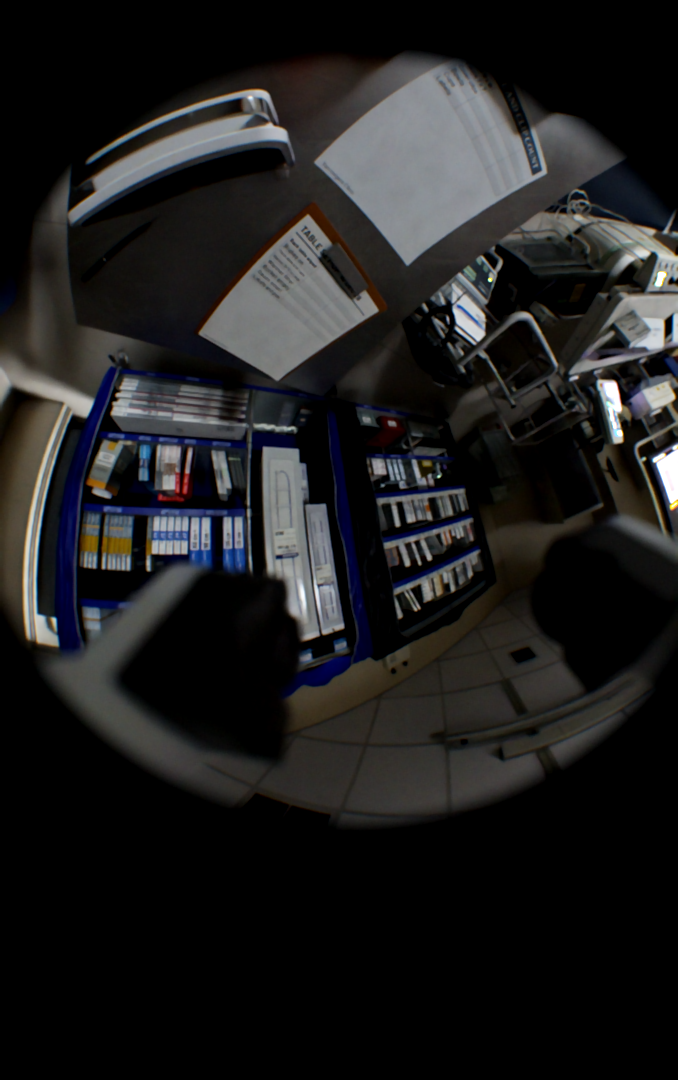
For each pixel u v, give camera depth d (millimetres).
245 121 65
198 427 1248
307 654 848
